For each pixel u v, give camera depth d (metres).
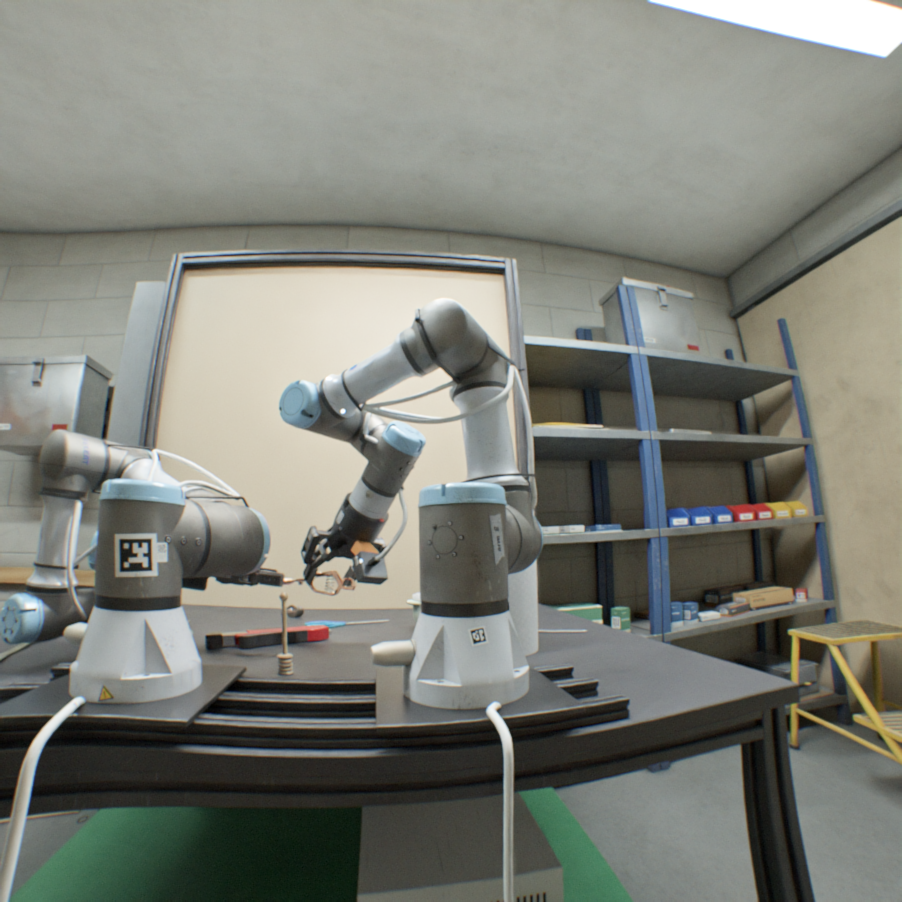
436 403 1.320
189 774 0.308
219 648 0.659
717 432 2.158
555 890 0.511
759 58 1.157
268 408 1.254
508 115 1.432
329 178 1.743
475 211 1.994
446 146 1.593
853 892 0.827
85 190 1.611
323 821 0.848
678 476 2.064
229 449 1.216
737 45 1.125
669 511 1.685
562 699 0.371
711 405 2.186
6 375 1.421
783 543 1.959
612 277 2.248
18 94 1.225
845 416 1.631
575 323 2.143
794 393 1.797
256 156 1.573
